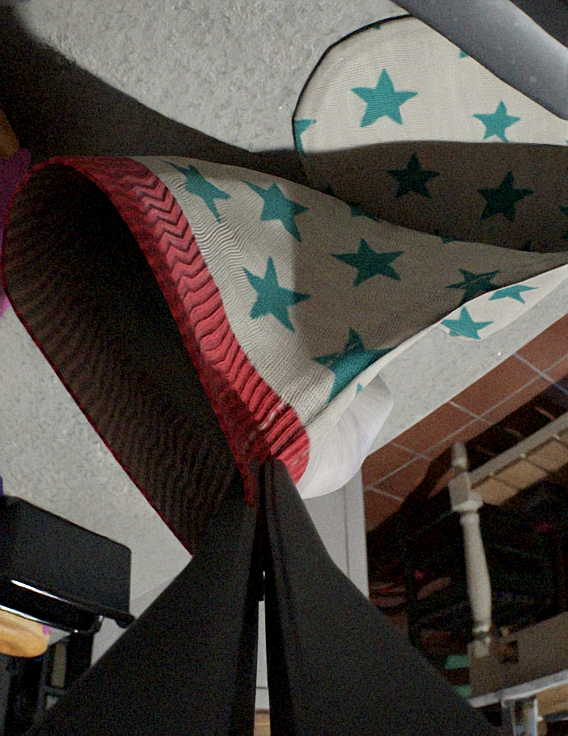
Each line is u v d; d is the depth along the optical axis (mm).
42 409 221
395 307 112
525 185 138
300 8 109
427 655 1880
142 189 81
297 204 129
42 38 112
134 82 123
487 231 151
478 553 1585
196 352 74
